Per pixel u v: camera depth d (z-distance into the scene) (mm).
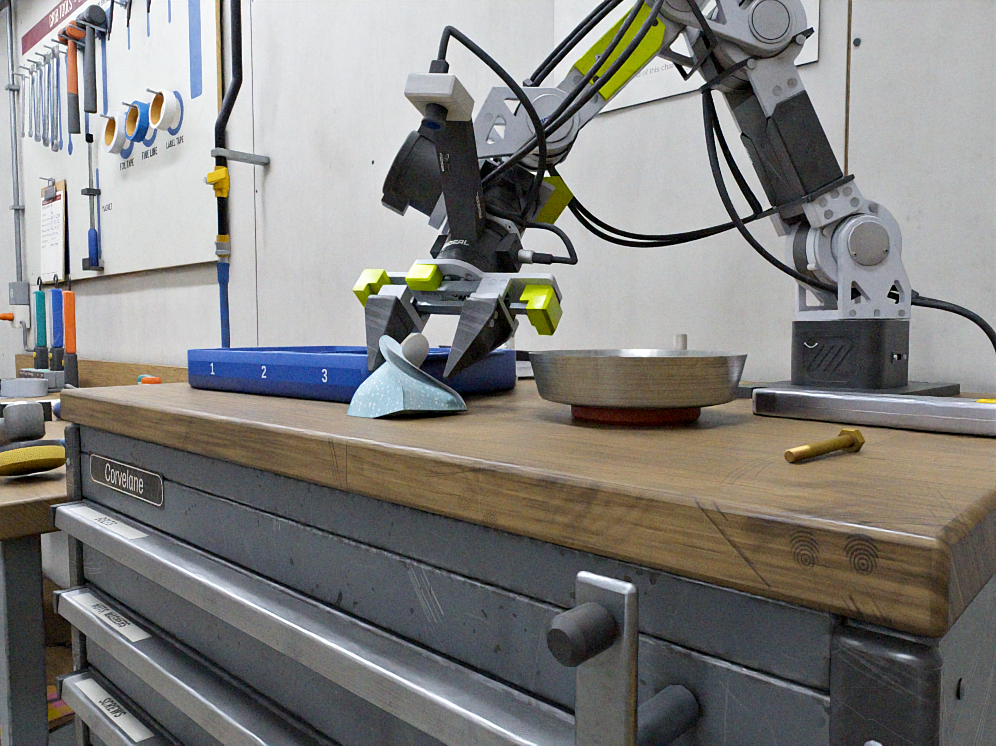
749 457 349
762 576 254
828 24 786
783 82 612
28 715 856
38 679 862
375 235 1326
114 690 700
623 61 493
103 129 2009
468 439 407
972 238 706
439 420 491
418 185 587
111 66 2051
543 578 332
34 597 856
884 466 326
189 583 517
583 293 1020
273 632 441
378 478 397
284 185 1523
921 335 740
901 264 622
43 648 865
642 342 959
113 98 2052
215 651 551
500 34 1102
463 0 1151
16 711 847
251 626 458
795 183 624
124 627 637
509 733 315
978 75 697
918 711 224
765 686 263
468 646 367
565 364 451
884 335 614
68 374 2052
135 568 580
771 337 843
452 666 374
